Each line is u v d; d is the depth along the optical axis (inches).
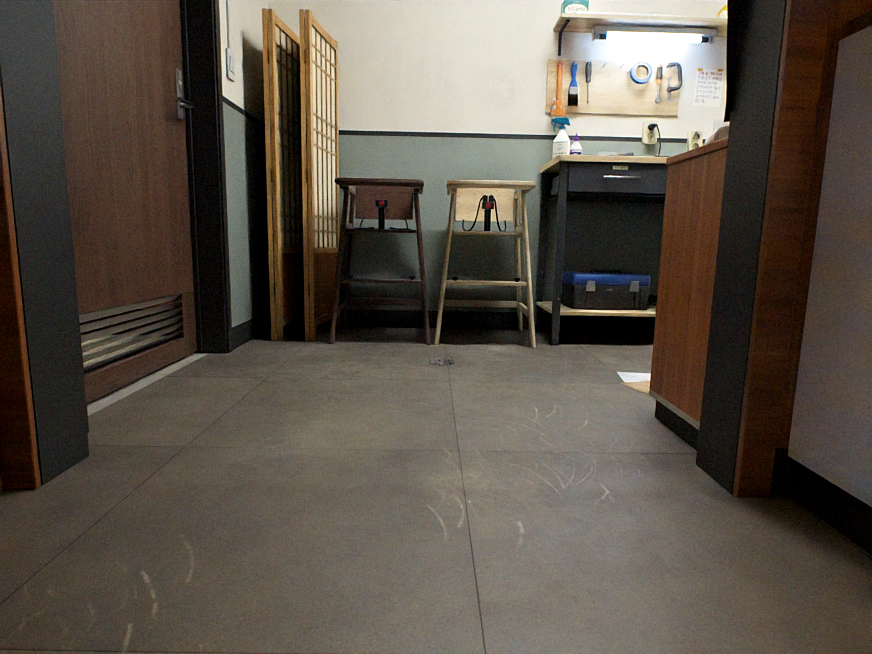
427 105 115.45
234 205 95.03
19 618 28.07
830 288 38.91
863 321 35.86
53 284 43.83
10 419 41.39
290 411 62.51
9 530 36.34
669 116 116.43
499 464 48.89
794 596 31.12
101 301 64.61
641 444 54.39
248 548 34.94
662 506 41.62
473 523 38.62
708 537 37.31
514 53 114.00
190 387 71.45
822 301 39.69
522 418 61.68
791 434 42.85
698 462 49.21
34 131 41.36
